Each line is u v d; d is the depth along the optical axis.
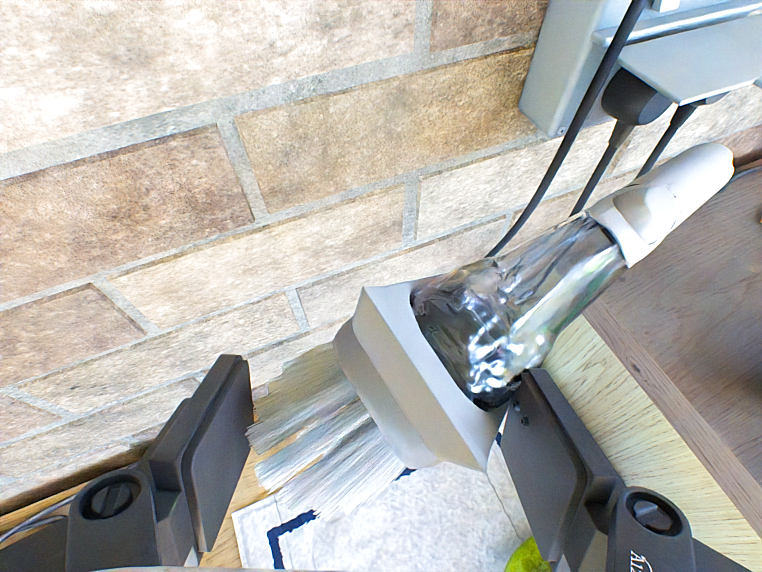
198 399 0.088
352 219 0.313
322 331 0.435
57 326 0.273
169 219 0.242
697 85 0.188
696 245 0.434
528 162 0.348
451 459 0.088
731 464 0.320
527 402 0.103
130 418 0.416
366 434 0.108
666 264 0.420
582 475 0.078
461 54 0.240
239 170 0.241
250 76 0.197
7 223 0.202
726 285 0.405
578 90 0.238
